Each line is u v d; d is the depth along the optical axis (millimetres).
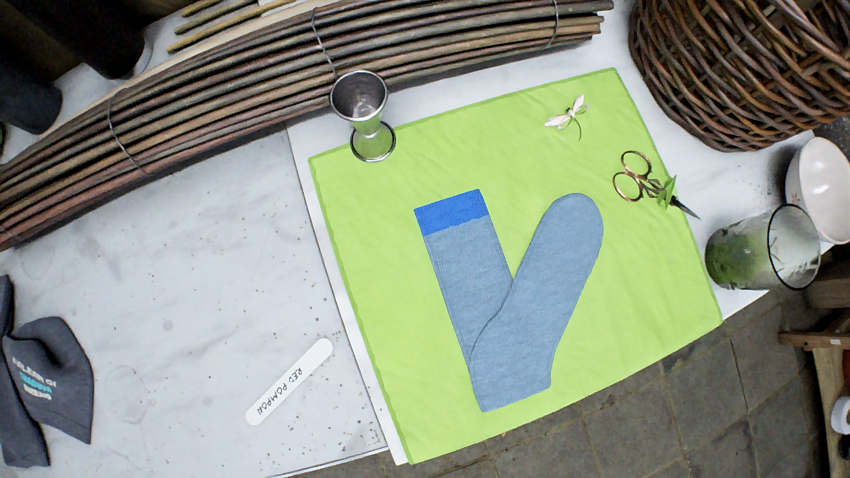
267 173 372
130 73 378
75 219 361
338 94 290
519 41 340
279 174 372
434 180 367
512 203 364
